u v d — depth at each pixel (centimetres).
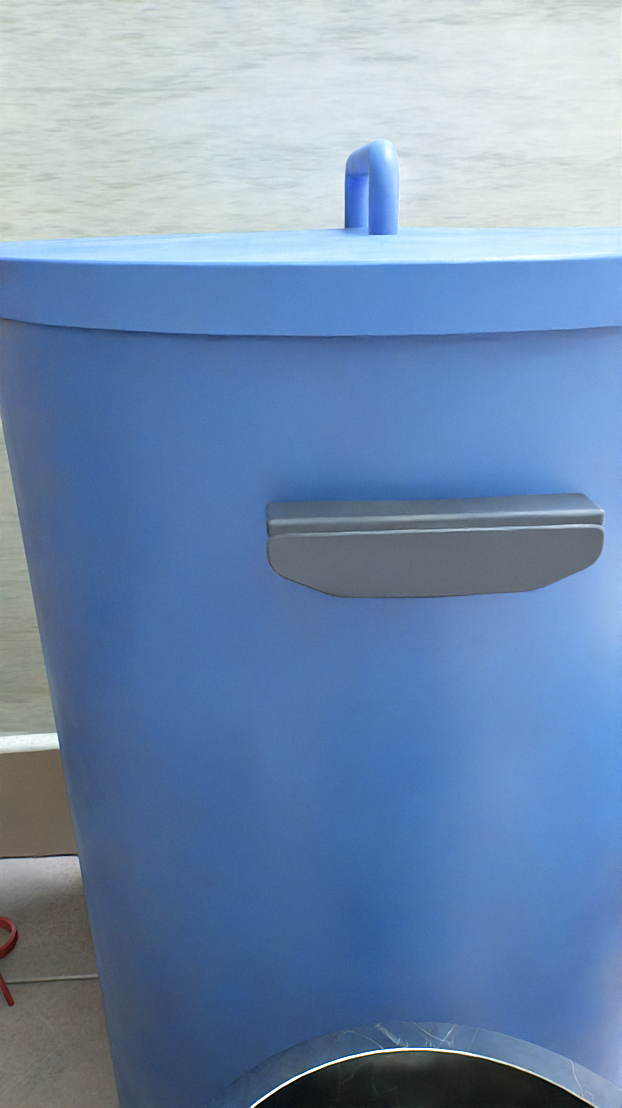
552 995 39.1
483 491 29.4
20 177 58.8
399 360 27.6
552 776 34.4
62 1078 55.9
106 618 35.0
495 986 37.6
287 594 31.0
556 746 34.0
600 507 30.8
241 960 37.9
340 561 28.0
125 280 28.1
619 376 29.2
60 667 39.7
